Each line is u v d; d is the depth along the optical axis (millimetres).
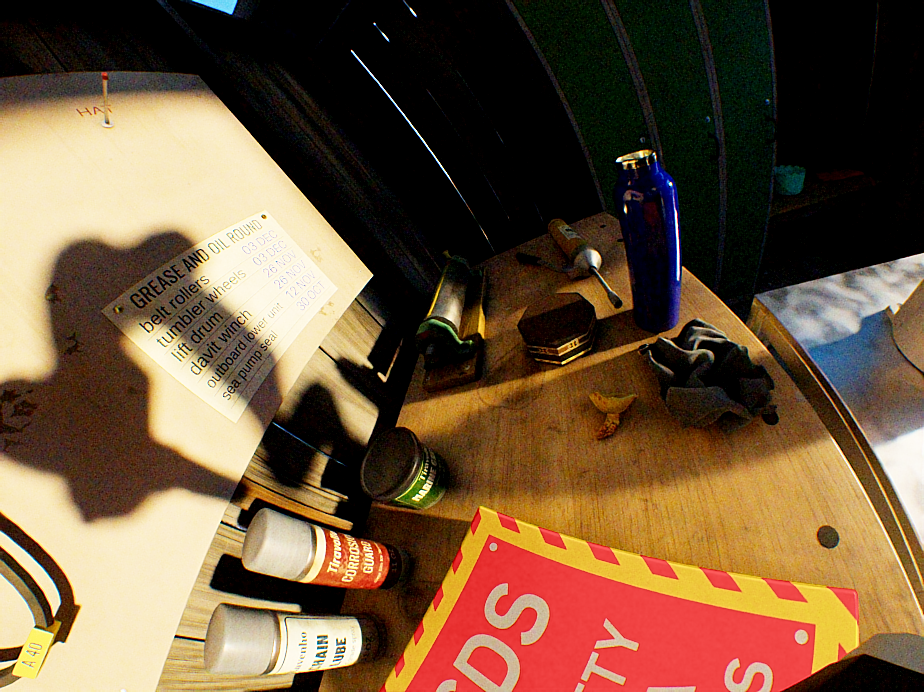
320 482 385
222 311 234
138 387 137
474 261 1442
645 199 153
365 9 436
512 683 84
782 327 156
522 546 164
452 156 1073
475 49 602
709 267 697
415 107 878
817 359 104
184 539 131
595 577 115
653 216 159
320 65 615
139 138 117
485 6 350
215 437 198
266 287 296
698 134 374
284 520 169
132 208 130
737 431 130
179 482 149
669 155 475
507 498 252
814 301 121
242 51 303
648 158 130
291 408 384
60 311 72
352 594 249
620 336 295
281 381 292
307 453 384
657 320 242
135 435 125
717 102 266
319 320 372
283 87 457
